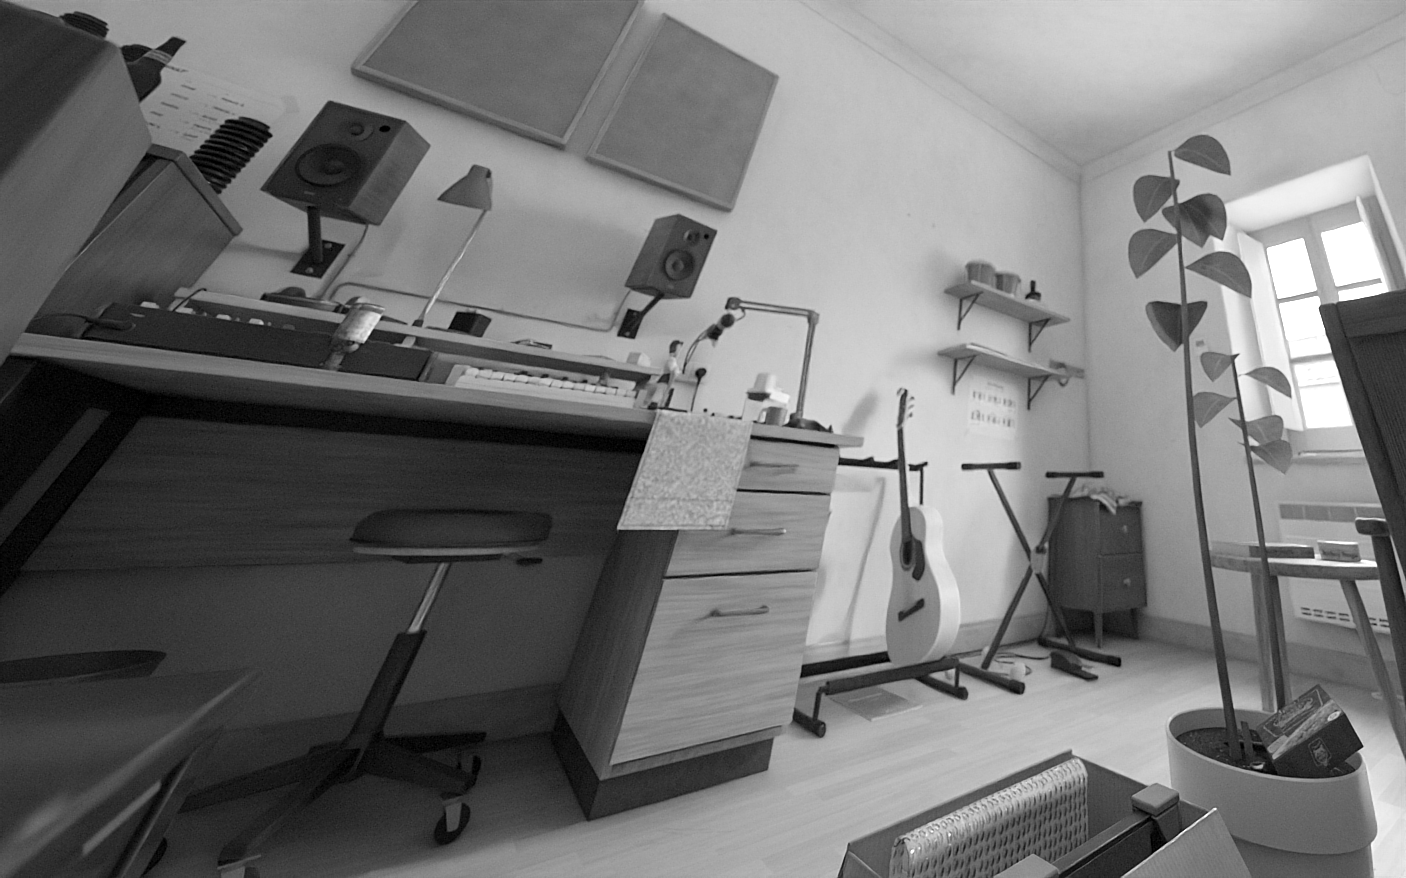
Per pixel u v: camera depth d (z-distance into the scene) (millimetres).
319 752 1038
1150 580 2988
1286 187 3336
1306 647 2389
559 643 1578
